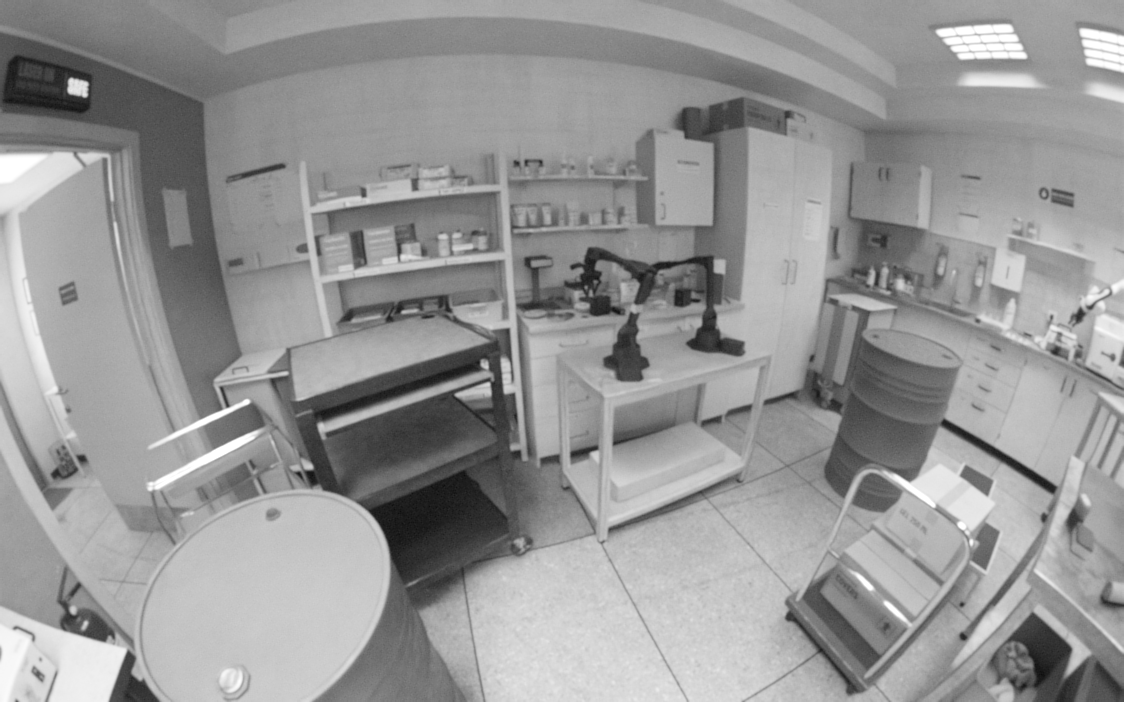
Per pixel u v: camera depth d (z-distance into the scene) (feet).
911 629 2.078
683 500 6.372
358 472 3.974
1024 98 3.235
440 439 4.615
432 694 2.172
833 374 8.279
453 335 4.362
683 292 6.953
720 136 7.026
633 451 6.505
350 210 6.183
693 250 8.866
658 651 3.843
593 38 5.539
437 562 4.591
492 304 6.468
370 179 6.369
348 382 3.246
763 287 7.634
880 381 4.951
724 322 7.466
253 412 4.598
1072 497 1.314
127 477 4.376
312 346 4.285
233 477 5.597
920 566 2.848
